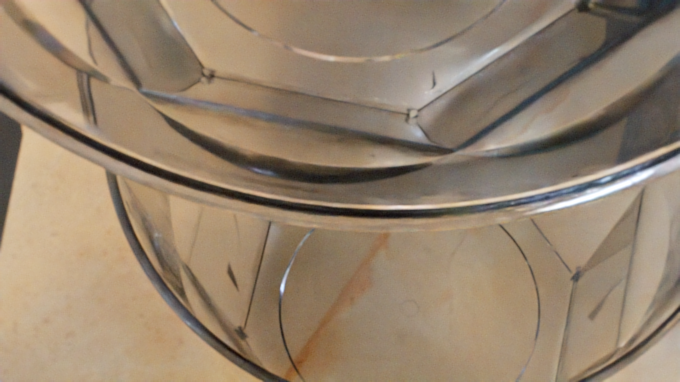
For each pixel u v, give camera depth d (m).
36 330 0.303
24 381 0.300
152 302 0.305
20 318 0.304
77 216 0.310
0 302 0.305
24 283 0.306
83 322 0.304
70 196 0.312
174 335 0.303
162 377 0.301
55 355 0.302
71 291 0.306
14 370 0.301
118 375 0.301
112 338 0.303
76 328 0.304
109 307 0.305
